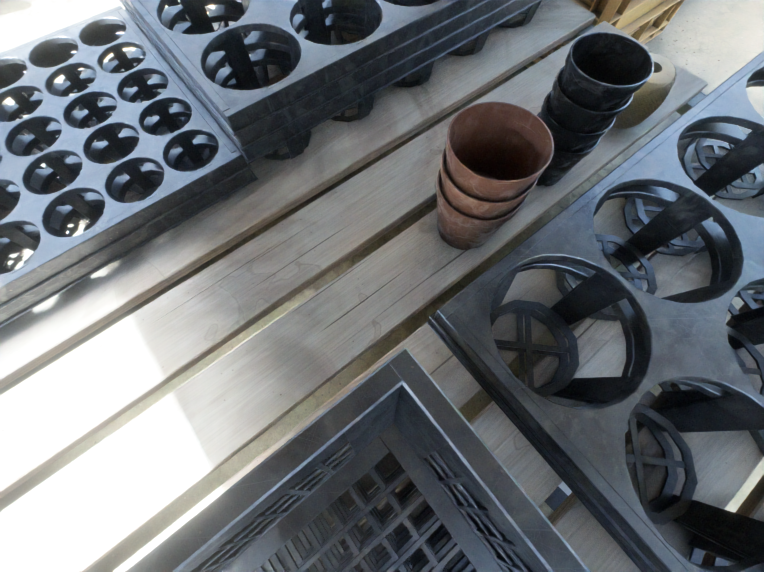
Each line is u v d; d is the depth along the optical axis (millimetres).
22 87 418
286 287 381
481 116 310
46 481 309
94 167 367
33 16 886
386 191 430
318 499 259
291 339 358
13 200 385
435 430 191
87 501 303
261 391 338
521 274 386
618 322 365
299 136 422
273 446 320
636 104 426
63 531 294
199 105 402
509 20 561
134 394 337
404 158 451
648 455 316
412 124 473
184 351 354
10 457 316
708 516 266
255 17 386
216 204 423
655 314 264
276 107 353
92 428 327
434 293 378
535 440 260
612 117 325
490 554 246
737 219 297
